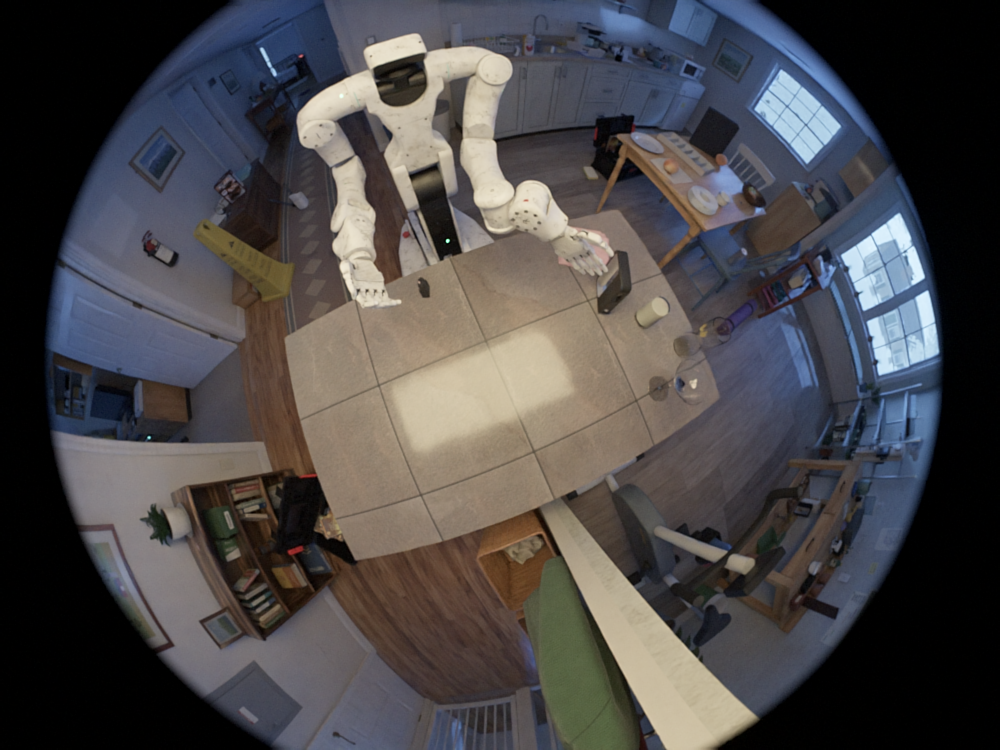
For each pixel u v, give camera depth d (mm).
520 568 1199
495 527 1188
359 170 618
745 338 1574
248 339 1615
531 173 1873
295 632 713
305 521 1101
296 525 1003
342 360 752
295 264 1733
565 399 723
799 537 866
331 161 546
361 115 2227
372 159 1973
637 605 316
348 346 761
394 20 724
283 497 937
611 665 248
